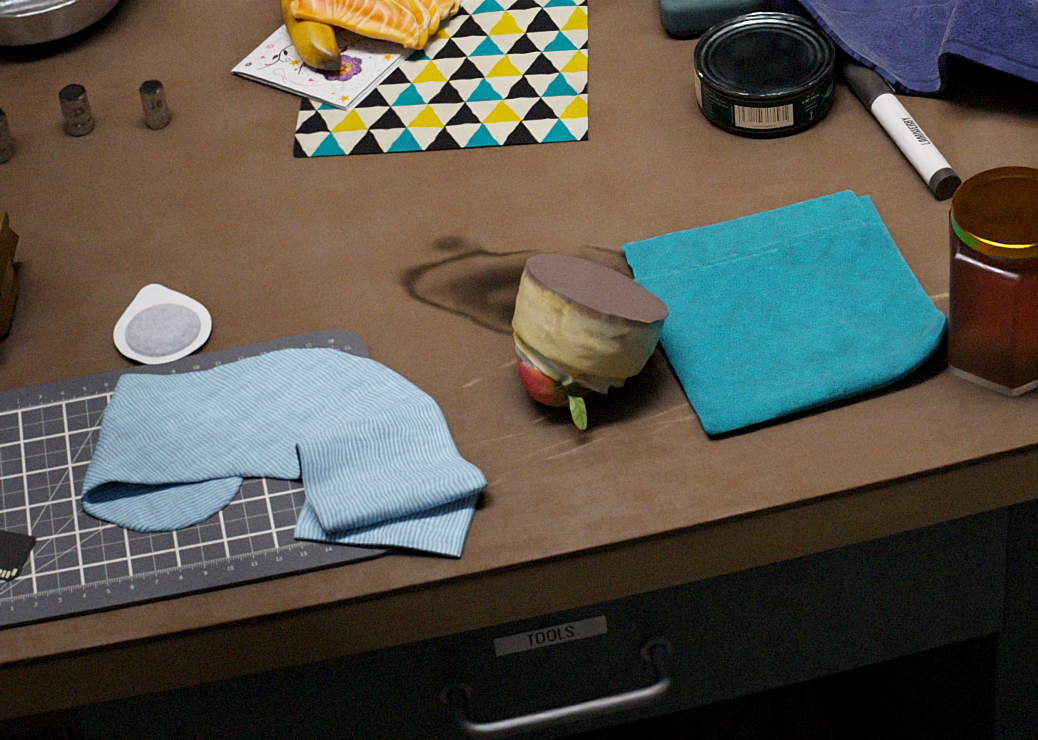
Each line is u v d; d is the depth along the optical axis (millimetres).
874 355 1298
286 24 1548
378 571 1192
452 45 1561
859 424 1268
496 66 1539
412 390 1292
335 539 1202
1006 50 1454
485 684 1270
